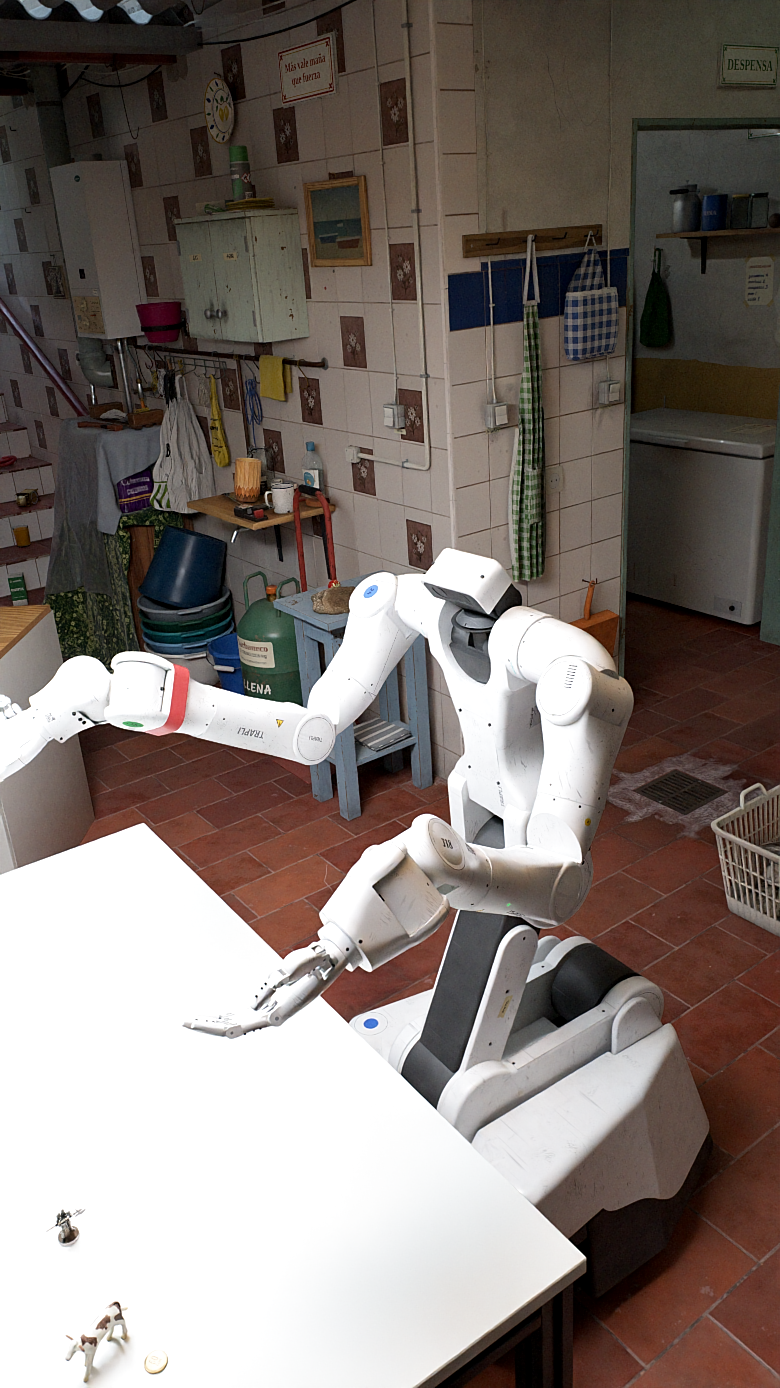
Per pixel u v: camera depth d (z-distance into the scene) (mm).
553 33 3001
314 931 2994
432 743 3756
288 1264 1185
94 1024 1572
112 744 4205
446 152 2903
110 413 4718
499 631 1542
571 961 2080
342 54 3084
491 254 3072
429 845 1152
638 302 5576
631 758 3814
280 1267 1182
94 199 4280
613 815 3463
